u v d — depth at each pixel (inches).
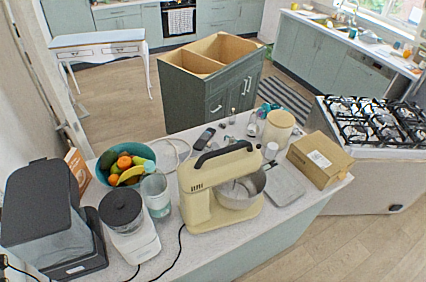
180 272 29.70
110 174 39.13
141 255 28.40
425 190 61.24
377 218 74.74
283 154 45.54
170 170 41.53
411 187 59.86
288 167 43.24
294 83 134.97
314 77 119.57
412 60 86.35
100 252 27.28
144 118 106.43
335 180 40.27
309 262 64.40
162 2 131.32
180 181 27.02
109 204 24.15
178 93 78.66
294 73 131.29
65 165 25.12
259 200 36.64
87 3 112.97
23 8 27.14
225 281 56.48
